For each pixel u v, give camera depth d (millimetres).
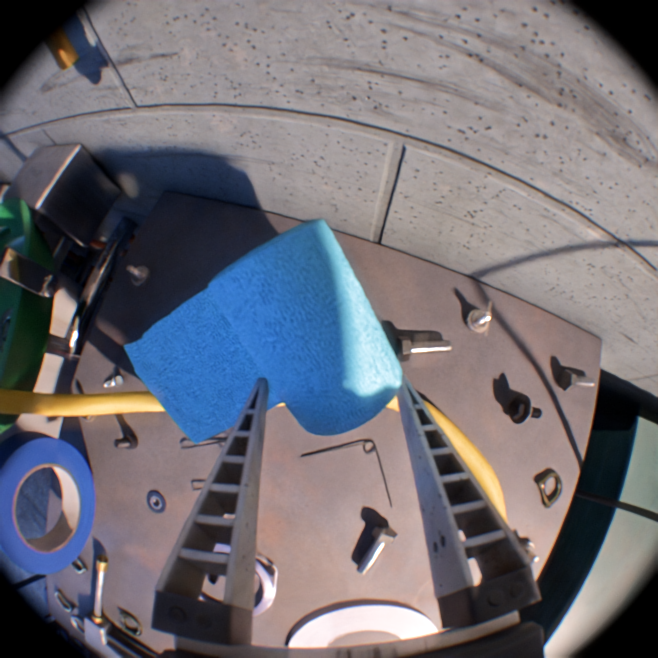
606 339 230
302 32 93
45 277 180
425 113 120
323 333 101
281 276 94
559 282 196
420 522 198
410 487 206
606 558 162
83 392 226
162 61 116
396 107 123
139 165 243
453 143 131
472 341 232
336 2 74
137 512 200
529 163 119
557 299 217
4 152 243
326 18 83
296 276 96
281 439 217
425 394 223
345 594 183
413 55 91
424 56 90
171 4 76
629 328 192
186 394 162
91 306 372
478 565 78
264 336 103
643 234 108
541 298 229
